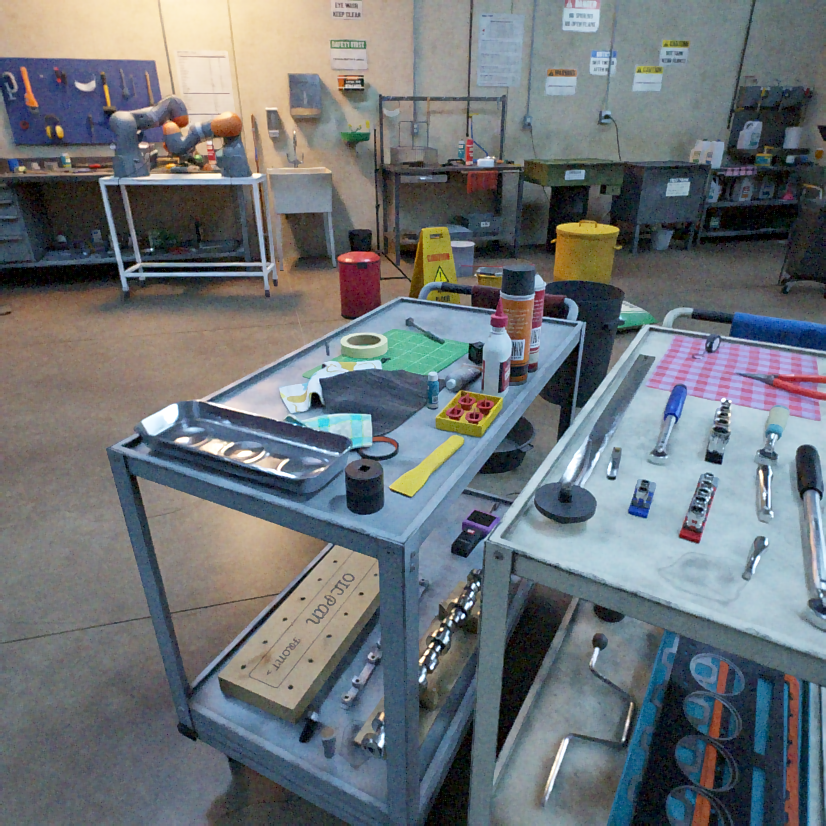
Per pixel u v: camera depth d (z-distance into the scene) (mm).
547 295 1658
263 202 5912
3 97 5031
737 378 1253
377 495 826
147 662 1644
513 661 1646
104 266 5799
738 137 6876
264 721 1210
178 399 3145
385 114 5850
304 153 5817
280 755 1134
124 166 4439
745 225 6892
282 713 1206
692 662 1333
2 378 3393
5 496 2353
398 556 766
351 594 1465
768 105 6696
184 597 1864
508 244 6744
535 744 1166
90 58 5085
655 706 1237
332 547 1684
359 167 5998
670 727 1186
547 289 3083
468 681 1295
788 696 1255
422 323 1583
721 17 6263
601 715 1222
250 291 5031
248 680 1244
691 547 770
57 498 2341
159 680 1592
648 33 6147
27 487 2409
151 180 4448
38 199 5257
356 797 1065
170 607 1826
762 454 945
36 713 1505
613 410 1104
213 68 5332
